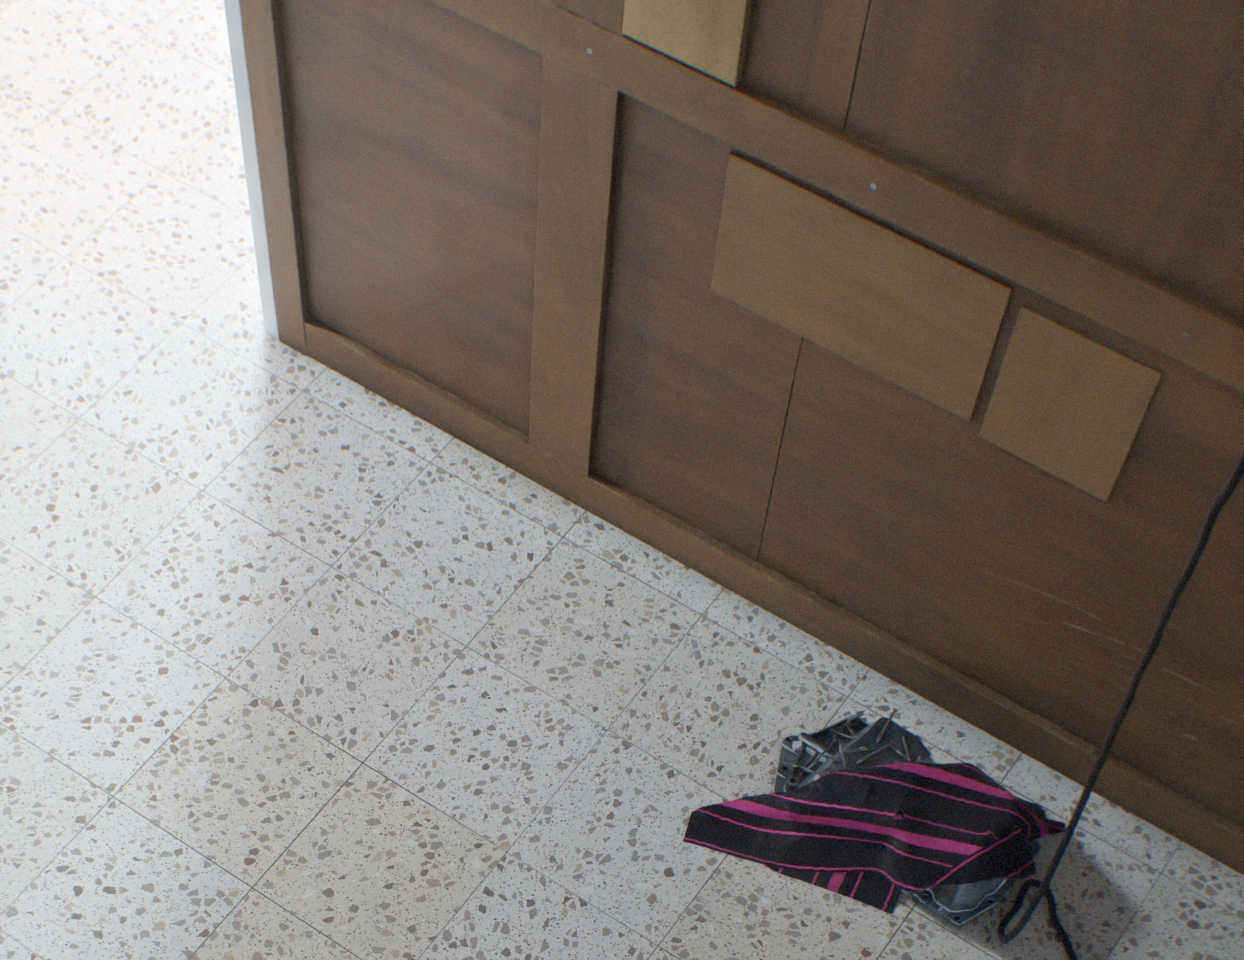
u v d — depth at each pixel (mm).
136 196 4049
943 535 3155
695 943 3236
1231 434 2665
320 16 3138
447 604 3561
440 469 3709
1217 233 2451
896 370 2942
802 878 3293
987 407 2895
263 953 3226
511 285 3343
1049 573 3073
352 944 3234
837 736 3390
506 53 2953
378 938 3239
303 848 3320
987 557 3131
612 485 3576
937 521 3139
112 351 3848
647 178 2968
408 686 3476
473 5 2897
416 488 3687
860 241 2800
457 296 3453
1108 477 2846
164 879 3291
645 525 3584
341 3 3088
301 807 3358
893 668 3455
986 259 2673
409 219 3377
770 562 3474
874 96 2609
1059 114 2461
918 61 2528
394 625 3538
